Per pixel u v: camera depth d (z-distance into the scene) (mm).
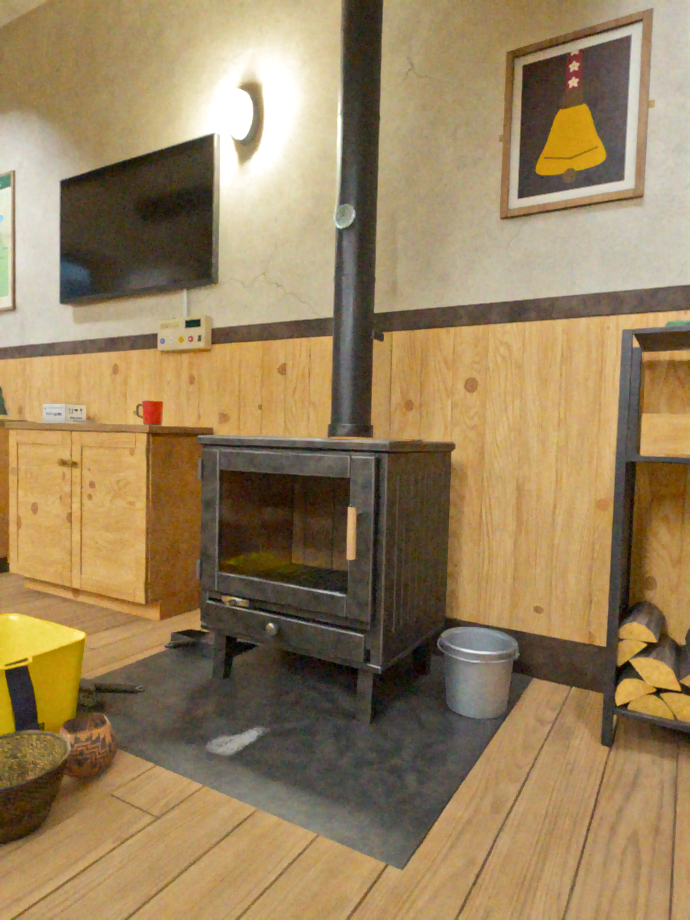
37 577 2600
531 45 1797
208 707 1599
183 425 2602
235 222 2419
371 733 1483
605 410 1742
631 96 1675
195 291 2542
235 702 1633
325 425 2232
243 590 1668
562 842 1106
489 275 1902
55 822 1123
